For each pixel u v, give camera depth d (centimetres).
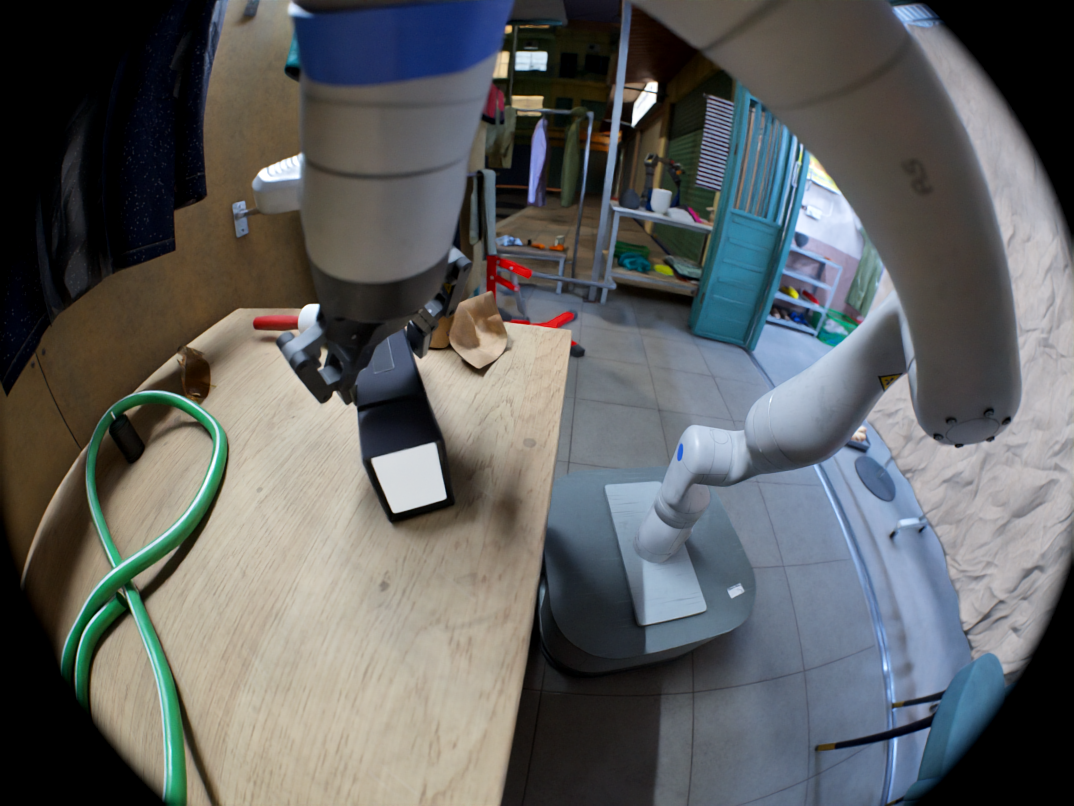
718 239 184.5
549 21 116.4
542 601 75.8
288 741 8.0
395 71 5.5
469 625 16.6
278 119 41.5
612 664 54.7
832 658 59.1
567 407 151.8
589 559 65.0
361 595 16.9
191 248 34.9
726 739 47.6
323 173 8.2
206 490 18.4
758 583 86.2
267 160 44.9
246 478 21.9
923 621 54.3
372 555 19.3
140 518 14.7
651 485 80.4
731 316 210.8
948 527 53.7
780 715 49.3
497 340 41.5
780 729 45.5
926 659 39.8
